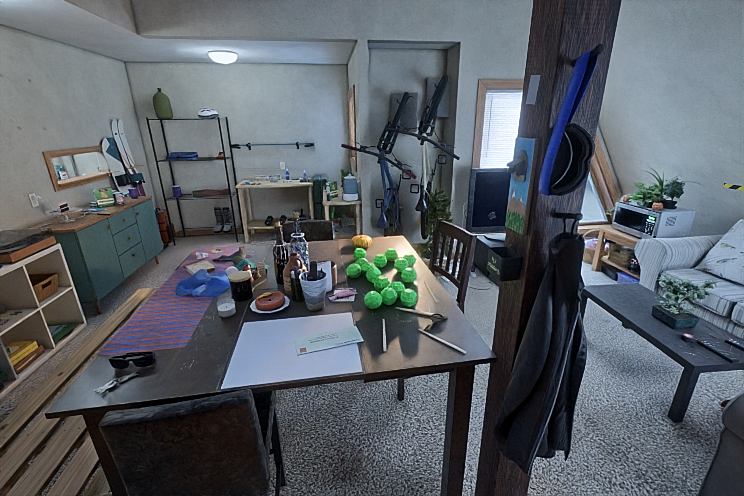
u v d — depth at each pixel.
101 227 3.255
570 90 0.803
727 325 2.562
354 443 1.924
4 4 2.373
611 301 2.578
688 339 2.092
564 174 0.897
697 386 2.307
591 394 2.249
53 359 2.637
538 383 0.992
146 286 3.803
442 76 3.719
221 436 0.983
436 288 1.687
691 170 3.364
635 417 2.073
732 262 2.769
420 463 1.808
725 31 2.445
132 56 4.258
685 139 3.224
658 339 2.130
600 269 4.113
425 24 3.536
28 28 2.971
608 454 1.846
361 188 4.005
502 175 3.829
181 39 3.418
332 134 5.272
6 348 2.507
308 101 5.074
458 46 3.705
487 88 3.828
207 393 1.049
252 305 1.516
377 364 1.165
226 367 1.158
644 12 2.873
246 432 1.010
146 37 3.325
